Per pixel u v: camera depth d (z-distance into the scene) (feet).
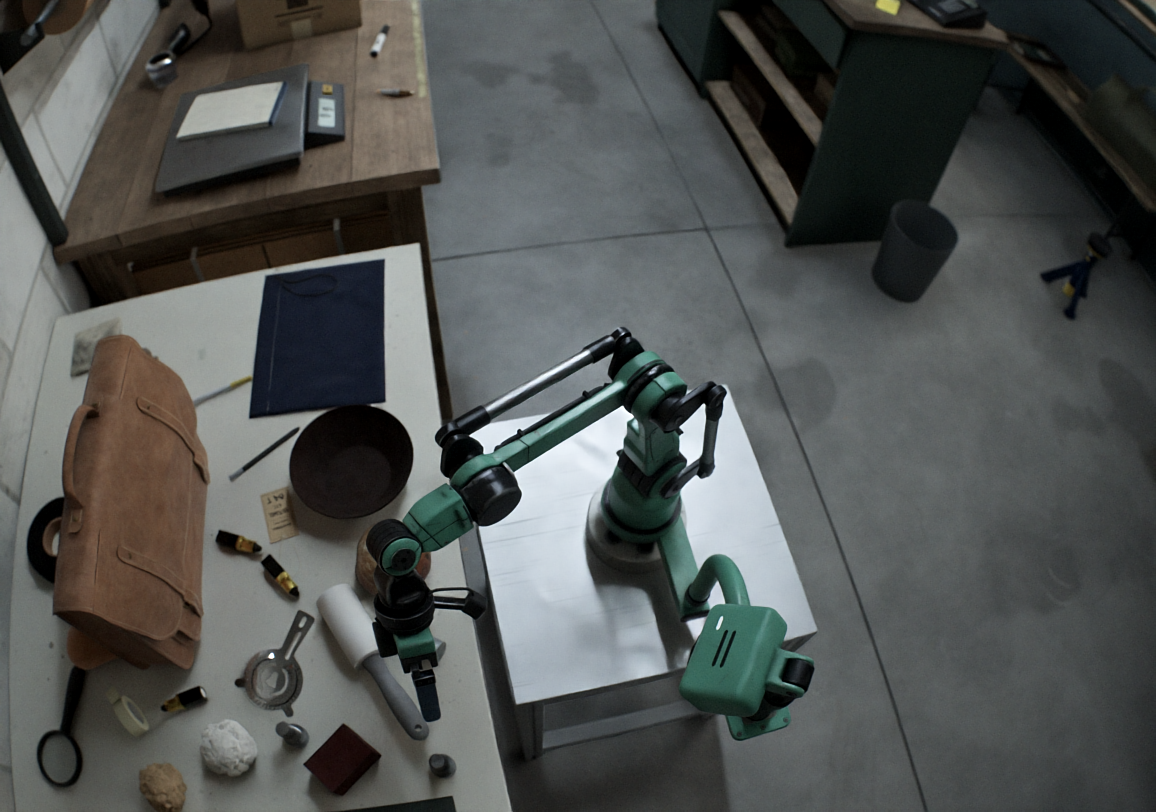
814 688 5.548
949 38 5.816
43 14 2.743
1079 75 9.043
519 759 5.139
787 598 3.542
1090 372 7.588
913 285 7.594
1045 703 5.458
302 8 4.841
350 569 3.156
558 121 9.139
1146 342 8.002
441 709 2.862
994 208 9.045
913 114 6.702
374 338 3.823
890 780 5.127
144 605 2.329
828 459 6.701
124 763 2.532
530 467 3.844
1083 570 6.187
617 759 5.187
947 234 7.479
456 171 8.490
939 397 7.183
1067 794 4.971
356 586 3.116
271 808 2.545
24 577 2.914
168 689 2.754
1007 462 6.814
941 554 6.235
